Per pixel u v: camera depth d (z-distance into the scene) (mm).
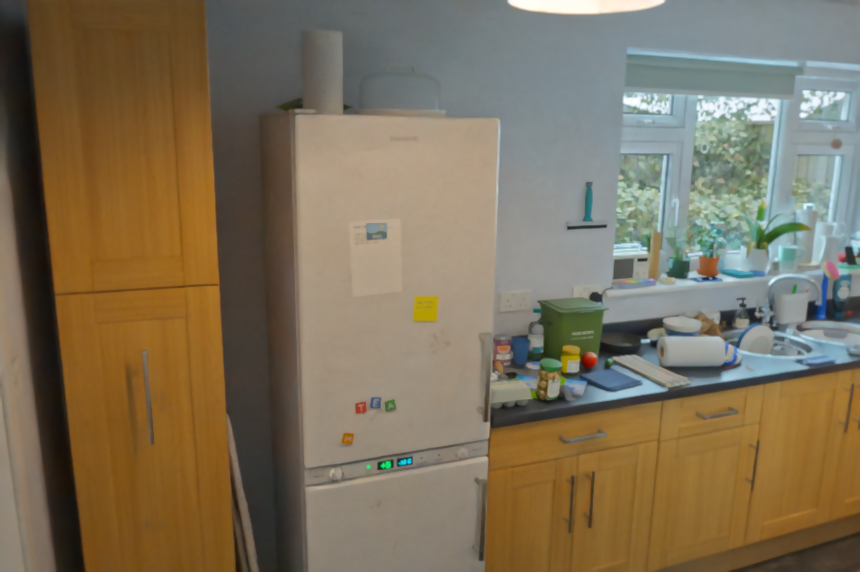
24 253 1852
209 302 1890
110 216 1758
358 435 2084
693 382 2630
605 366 2795
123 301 1807
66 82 1657
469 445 2252
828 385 2909
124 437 1882
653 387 2574
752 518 2900
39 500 1794
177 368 1898
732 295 3407
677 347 2746
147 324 1845
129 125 1732
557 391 2425
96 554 1913
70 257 1739
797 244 3660
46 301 2173
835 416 2967
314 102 2017
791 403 2851
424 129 1965
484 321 2165
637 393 2513
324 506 2090
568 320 2749
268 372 2613
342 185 1911
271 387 2541
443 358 2138
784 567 3021
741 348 3151
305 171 1865
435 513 2243
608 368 2772
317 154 1868
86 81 1677
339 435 2060
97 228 1753
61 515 2135
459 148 2017
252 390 2604
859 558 3086
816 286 3334
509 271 2910
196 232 1840
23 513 1524
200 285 1883
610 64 2889
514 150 2805
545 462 2430
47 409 2036
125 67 1702
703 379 2664
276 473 2579
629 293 3124
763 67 3299
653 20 2923
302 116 1835
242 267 2497
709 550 2841
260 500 2705
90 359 1805
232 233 2460
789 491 2962
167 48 1728
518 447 2373
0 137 1639
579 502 2525
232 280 2494
